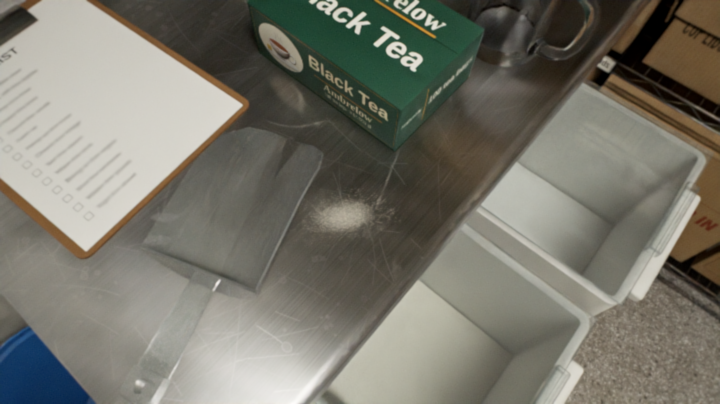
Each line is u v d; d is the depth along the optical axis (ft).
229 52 1.831
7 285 1.419
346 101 1.632
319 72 1.617
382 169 1.620
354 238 1.508
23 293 1.409
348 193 1.577
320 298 1.422
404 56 1.529
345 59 1.518
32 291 1.412
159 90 1.727
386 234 1.516
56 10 1.887
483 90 1.777
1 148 1.606
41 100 1.696
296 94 1.750
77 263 1.453
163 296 1.414
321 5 1.621
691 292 4.562
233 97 1.725
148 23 1.887
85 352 1.340
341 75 1.535
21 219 1.512
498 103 1.752
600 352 4.299
